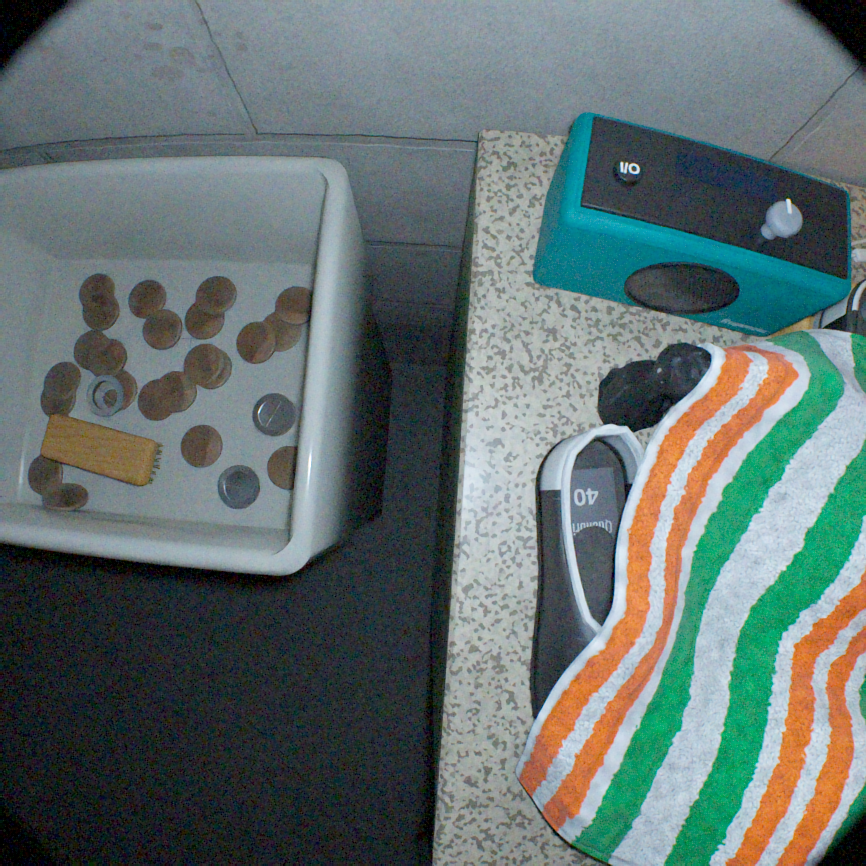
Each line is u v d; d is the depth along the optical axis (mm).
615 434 302
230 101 413
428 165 497
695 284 322
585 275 347
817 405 269
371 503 1010
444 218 597
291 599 1234
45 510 574
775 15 273
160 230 582
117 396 637
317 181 476
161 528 517
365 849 1167
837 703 274
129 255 654
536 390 377
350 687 1212
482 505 368
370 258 717
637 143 288
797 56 304
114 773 1181
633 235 289
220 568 425
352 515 639
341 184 459
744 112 375
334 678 1214
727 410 278
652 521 301
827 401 267
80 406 647
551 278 363
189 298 663
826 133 377
